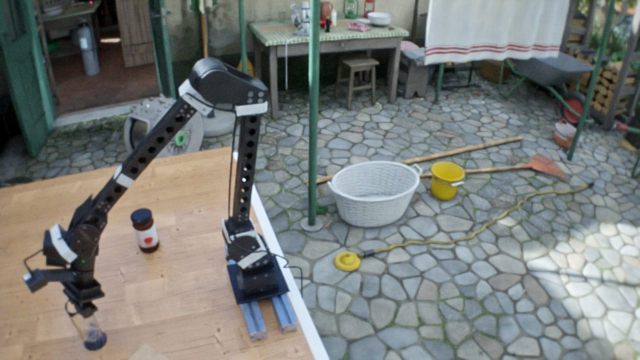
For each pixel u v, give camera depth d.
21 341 0.881
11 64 2.764
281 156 3.262
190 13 3.644
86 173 1.541
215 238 1.262
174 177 1.532
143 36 4.924
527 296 2.102
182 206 1.388
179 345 0.936
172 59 3.811
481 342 1.864
